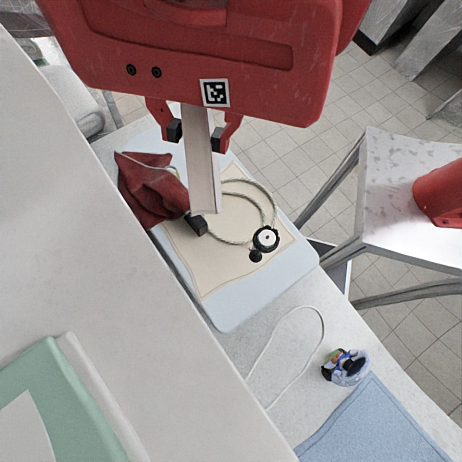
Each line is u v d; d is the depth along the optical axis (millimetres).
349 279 1543
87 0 170
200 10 143
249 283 628
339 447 597
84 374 190
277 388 636
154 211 652
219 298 612
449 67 2374
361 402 629
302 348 671
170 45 172
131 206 681
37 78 297
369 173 711
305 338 680
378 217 667
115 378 201
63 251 232
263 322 687
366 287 1676
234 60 169
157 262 234
